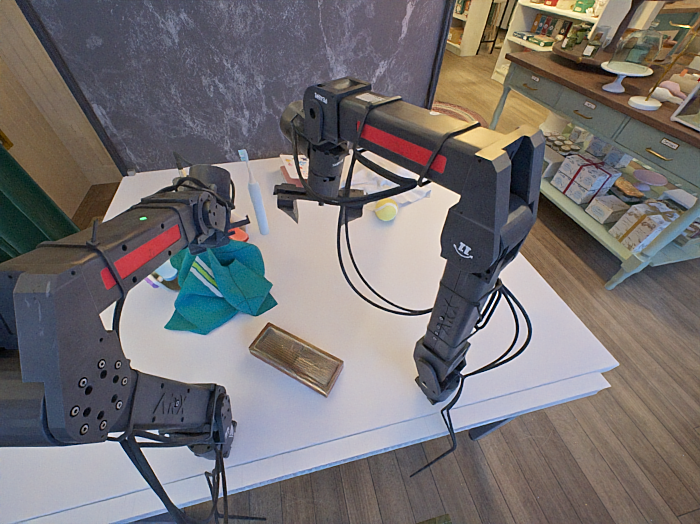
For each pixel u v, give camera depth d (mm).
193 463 473
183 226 338
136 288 707
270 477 463
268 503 1005
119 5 741
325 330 633
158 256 292
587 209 1744
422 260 771
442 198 954
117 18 757
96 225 208
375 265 759
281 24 839
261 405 531
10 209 1237
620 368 1324
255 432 503
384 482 1044
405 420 517
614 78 1627
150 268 279
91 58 801
